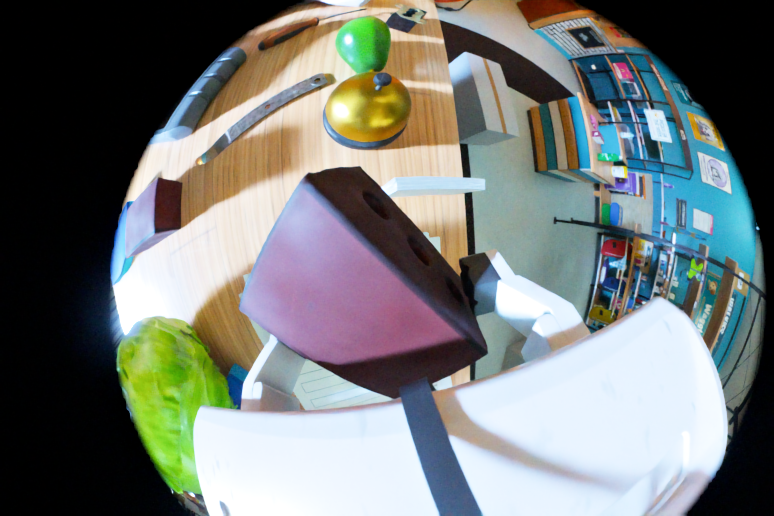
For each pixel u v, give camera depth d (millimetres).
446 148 186
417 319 54
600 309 1969
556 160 1224
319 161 134
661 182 1266
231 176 91
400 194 161
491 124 812
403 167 175
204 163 61
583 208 2086
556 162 1230
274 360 58
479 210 1327
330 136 125
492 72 660
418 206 198
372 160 158
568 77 1217
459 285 94
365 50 70
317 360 61
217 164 75
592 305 2984
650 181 1525
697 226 991
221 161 77
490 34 647
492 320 1784
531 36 716
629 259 1491
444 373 73
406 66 120
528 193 1504
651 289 2120
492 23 542
